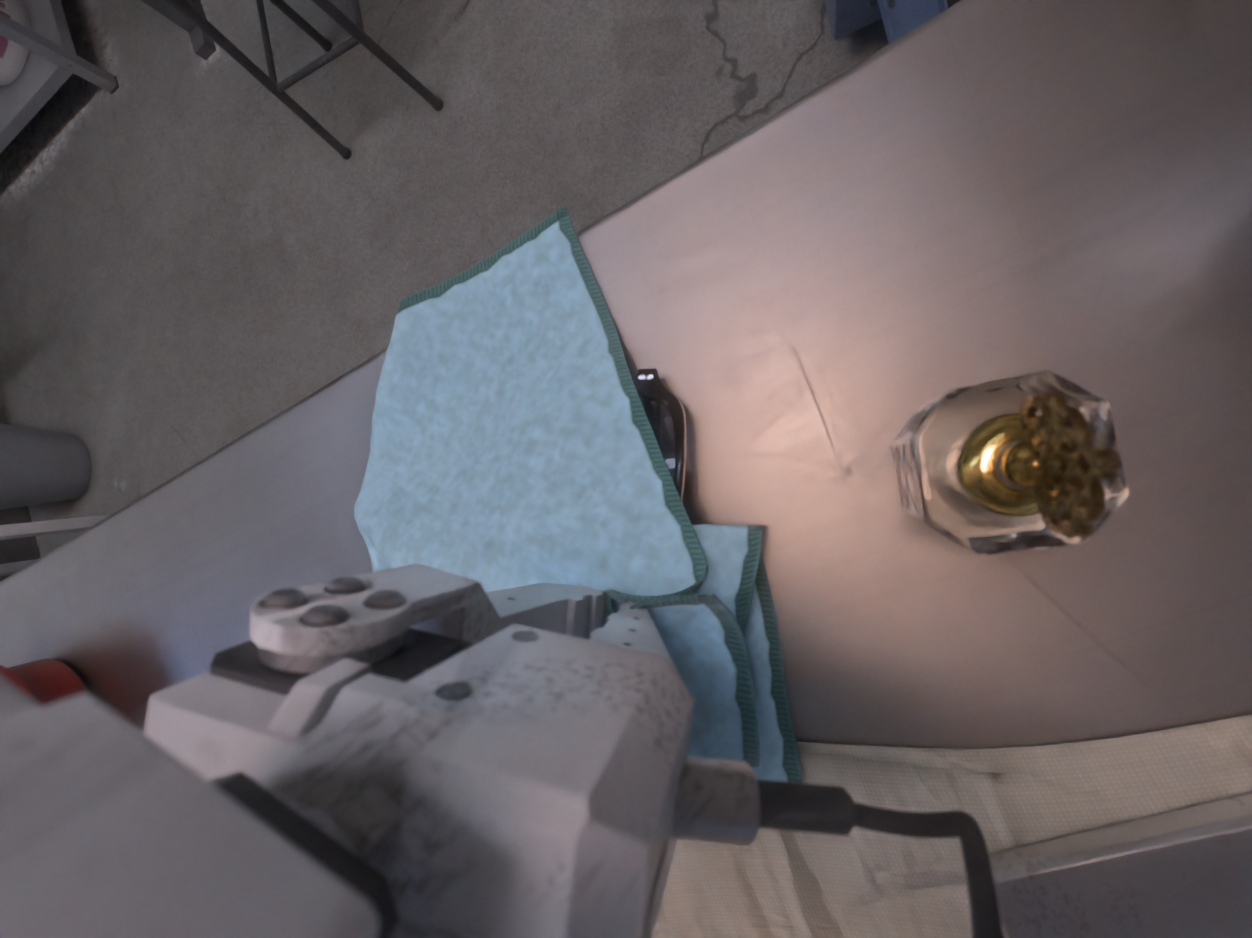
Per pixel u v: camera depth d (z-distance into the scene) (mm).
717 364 168
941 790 149
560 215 185
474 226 1222
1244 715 127
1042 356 140
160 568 259
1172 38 129
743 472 166
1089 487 80
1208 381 129
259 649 78
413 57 1266
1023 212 140
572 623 136
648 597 142
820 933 160
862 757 155
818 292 157
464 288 196
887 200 151
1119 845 129
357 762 60
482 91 1206
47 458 1611
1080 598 138
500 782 53
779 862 164
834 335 156
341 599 86
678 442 157
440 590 95
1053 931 132
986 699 146
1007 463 102
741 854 167
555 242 184
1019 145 140
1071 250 137
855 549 156
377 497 196
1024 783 142
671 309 172
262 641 75
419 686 69
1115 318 134
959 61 144
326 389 222
